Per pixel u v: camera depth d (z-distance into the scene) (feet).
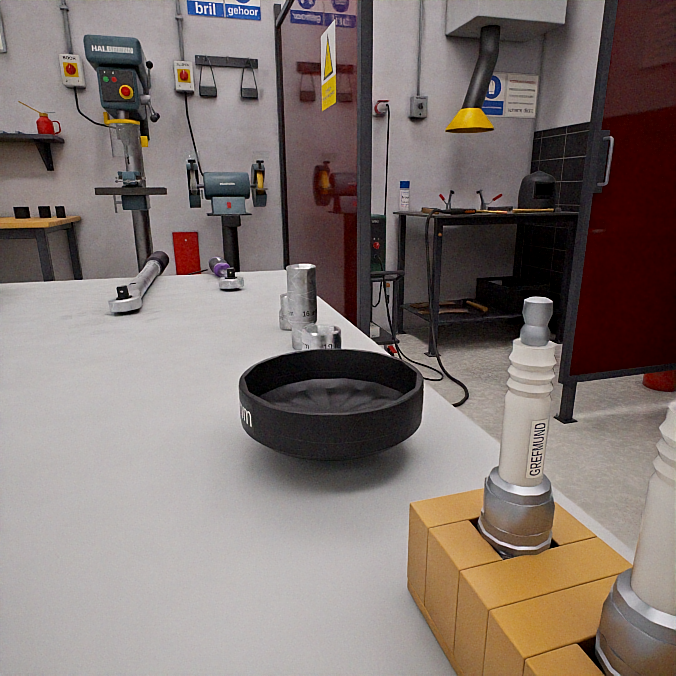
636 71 5.915
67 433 0.818
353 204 5.936
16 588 0.496
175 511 0.614
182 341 1.325
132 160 8.601
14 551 0.547
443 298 12.280
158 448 0.767
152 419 0.866
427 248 9.458
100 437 0.803
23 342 1.327
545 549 0.400
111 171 9.558
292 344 1.258
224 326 1.472
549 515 0.393
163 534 0.573
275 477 0.686
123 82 7.495
